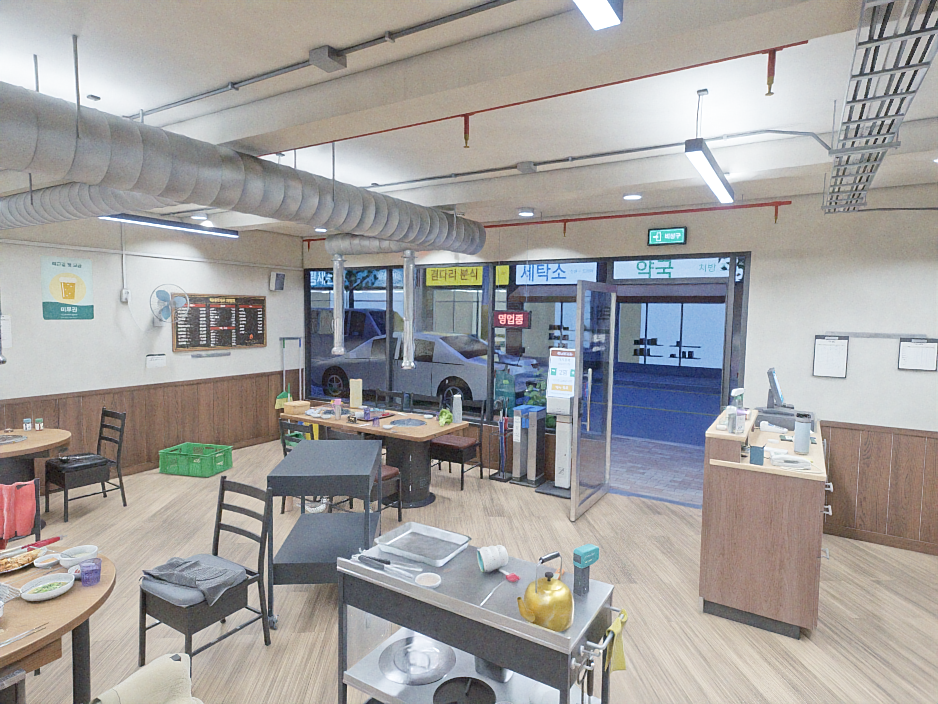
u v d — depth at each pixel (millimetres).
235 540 4228
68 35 2056
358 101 2307
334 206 3221
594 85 2010
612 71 1893
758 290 4714
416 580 1912
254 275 6993
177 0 1800
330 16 1872
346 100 2342
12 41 2119
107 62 2272
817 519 2971
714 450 3219
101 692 2576
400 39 2018
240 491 3028
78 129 2075
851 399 4415
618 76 1933
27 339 5013
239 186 2687
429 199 4381
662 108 2655
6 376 4899
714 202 4857
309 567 3085
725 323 4858
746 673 2774
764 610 3131
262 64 2250
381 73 2235
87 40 2090
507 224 5647
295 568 3080
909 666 2872
